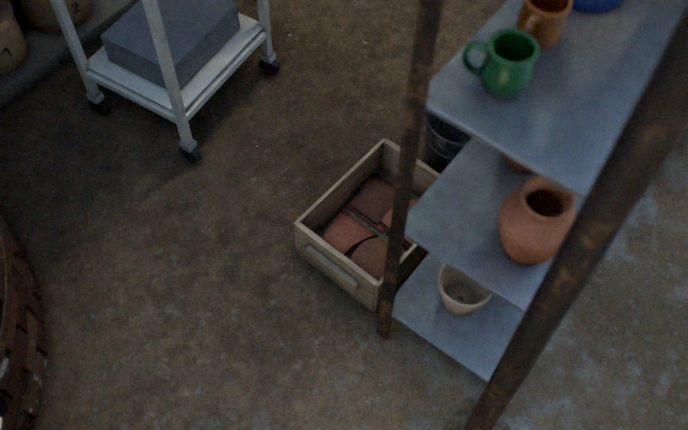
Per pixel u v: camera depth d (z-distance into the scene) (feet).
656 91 2.475
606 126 3.789
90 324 6.487
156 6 5.780
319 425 6.038
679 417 6.132
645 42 4.129
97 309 6.567
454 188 5.159
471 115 3.812
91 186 7.291
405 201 4.616
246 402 6.131
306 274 6.799
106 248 6.909
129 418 6.040
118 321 6.507
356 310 6.610
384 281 5.642
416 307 6.096
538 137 3.741
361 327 6.520
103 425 6.004
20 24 8.279
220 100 7.936
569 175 3.613
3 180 7.310
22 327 5.800
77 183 7.308
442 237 4.938
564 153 3.688
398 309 6.083
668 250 7.015
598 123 3.799
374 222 6.983
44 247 6.903
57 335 6.424
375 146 6.969
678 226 7.166
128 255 6.873
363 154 7.573
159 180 7.346
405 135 4.118
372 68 8.237
